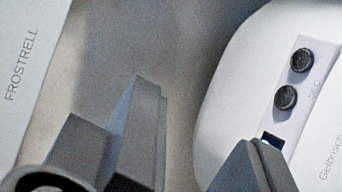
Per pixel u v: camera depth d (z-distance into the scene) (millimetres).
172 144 489
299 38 354
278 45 371
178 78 476
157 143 73
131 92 86
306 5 381
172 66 469
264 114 360
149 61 454
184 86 482
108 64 431
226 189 94
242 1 500
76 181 59
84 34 413
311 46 345
